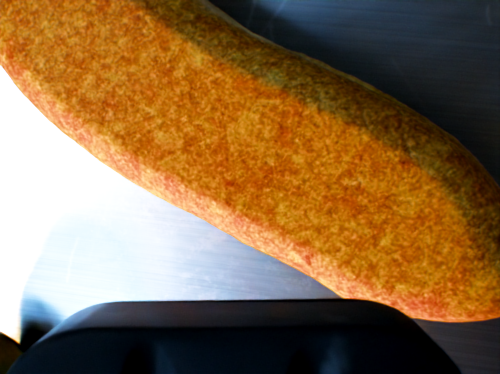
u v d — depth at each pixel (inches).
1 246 19.63
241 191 15.73
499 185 16.61
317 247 15.50
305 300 5.47
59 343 4.60
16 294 19.79
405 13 16.38
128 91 16.05
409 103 16.72
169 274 18.73
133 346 4.58
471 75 16.31
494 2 15.92
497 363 17.34
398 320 4.86
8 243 19.56
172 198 16.28
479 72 16.26
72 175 18.82
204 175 15.87
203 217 16.24
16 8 16.43
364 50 16.72
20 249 19.52
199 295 18.66
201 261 18.49
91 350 4.59
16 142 19.00
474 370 17.49
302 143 15.35
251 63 15.48
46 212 19.16
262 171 15.59
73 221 19.04
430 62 16.45
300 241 15.57
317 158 15.31
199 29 15.68
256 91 15.45
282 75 15.38
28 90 16.68
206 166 15.84
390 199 15.07
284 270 18.07
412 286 15.15
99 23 16.04
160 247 18.66
